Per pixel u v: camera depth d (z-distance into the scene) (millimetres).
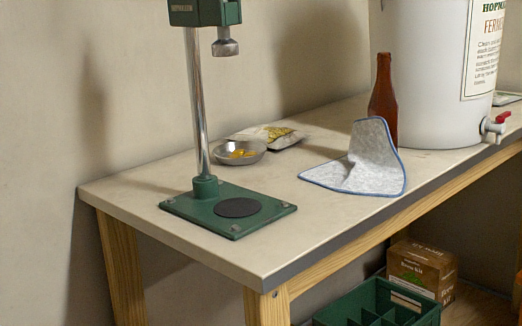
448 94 1138
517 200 1758
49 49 1031
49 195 1089
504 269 1856
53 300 1141
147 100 1206
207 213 927
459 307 1799
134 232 1166
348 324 1635
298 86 1550
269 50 1441
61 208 1112
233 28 1339
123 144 1185
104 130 1146
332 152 1219
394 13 1128
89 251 1178
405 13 1110
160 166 1203
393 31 1143
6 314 1075
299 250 806
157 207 990
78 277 1172
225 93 1362
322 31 1577
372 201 955
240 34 1359
